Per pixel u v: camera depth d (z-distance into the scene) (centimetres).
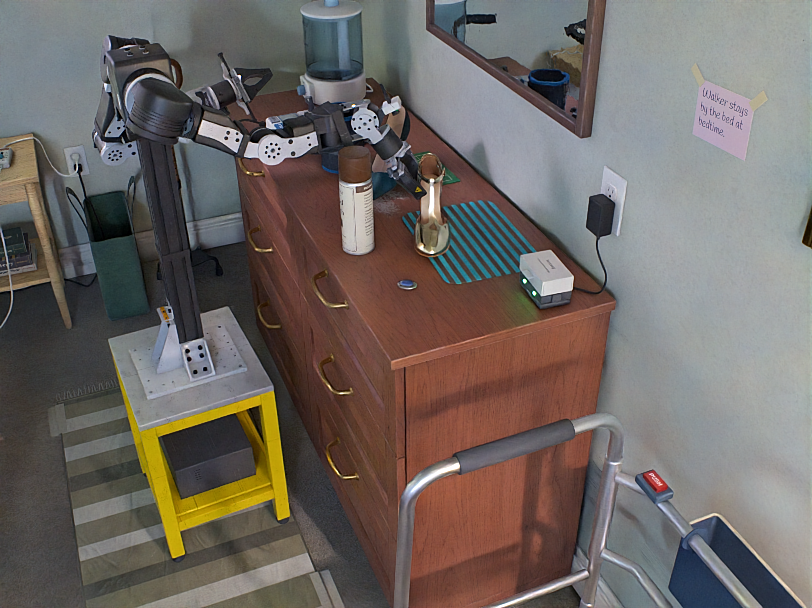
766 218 125.8
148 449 198.1
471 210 194.1
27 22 280.6
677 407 157.8
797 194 119.1
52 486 243.6
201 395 202.2
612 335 173.2
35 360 290.7
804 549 134.0
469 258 177.6
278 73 323.3
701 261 142.0
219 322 225.9
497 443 135.0
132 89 162.4
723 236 135.5
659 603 150.9
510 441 135.4
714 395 146.8
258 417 266.6
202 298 319.9
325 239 184.9
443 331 157.7
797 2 111.3
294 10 313.1
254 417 266.6
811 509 130.6
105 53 182.0
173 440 221.8
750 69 121.9
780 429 133.2
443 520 181.8
